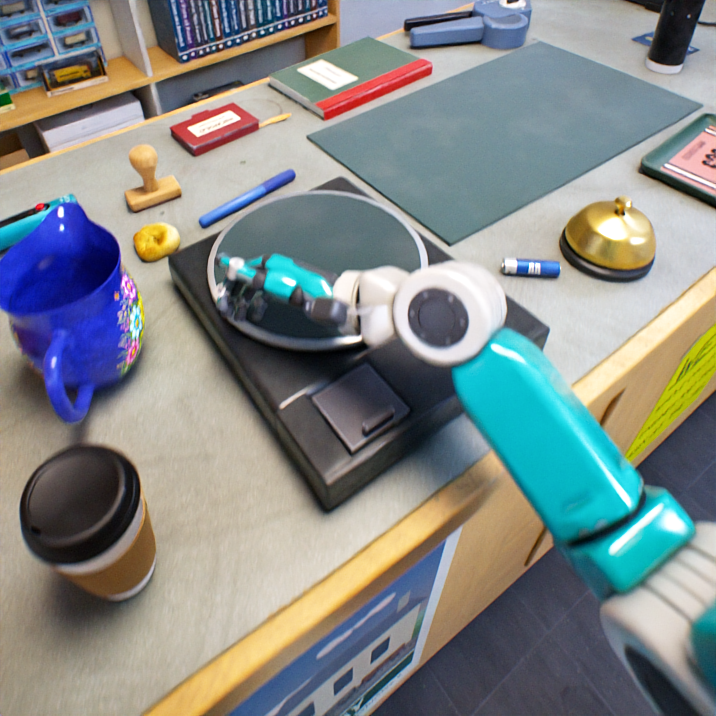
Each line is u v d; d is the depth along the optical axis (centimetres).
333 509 39.4
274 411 41.6
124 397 47.7
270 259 41.7
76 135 194.3
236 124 78.1
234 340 46.3
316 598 35.3
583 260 54.0
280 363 44.2
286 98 86.1
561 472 30.4
